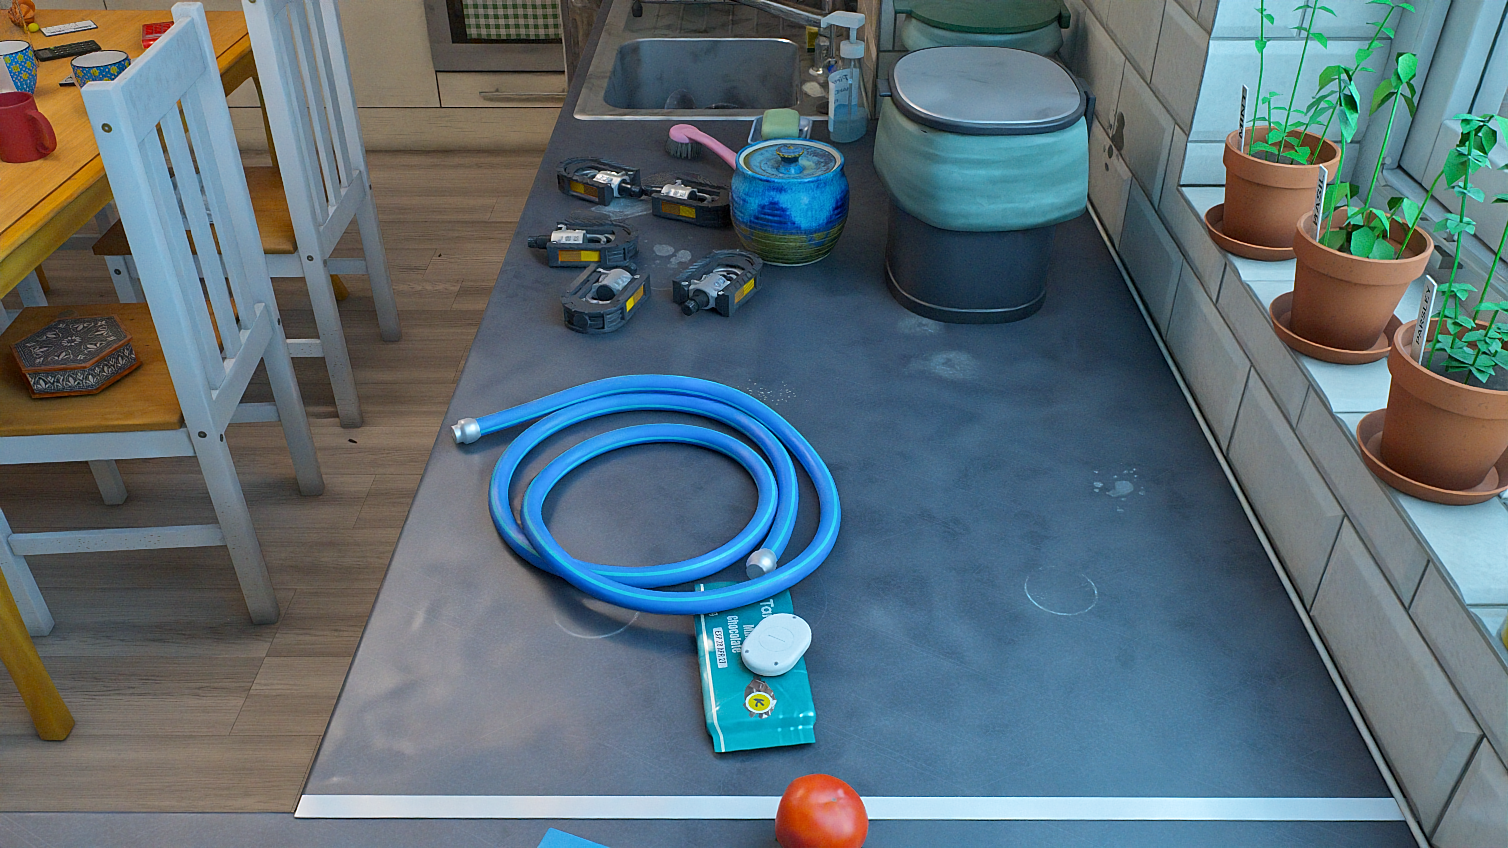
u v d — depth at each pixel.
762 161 1.372
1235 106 1.138
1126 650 0.884
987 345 1.238
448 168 3.885
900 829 0.758
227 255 2.063
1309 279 0.900
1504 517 0.764
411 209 3.631
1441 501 0.769
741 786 0.785
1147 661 0.875
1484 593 0.707
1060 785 0.785
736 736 0.811
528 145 3.999
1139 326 1.269
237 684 2.066
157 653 2.126
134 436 1.939
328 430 2.685
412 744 0.813
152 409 1.949
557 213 1.498
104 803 1.864
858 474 1.059
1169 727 0.825
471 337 3.015
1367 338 0.908
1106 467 1.067
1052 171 1.174
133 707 2.024
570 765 0.799
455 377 2.863
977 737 0.818
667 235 1.447
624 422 1.125
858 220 1.481
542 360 1.215
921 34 1.505
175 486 2.519
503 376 1.191
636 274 1.315
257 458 2.599
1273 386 0.969
